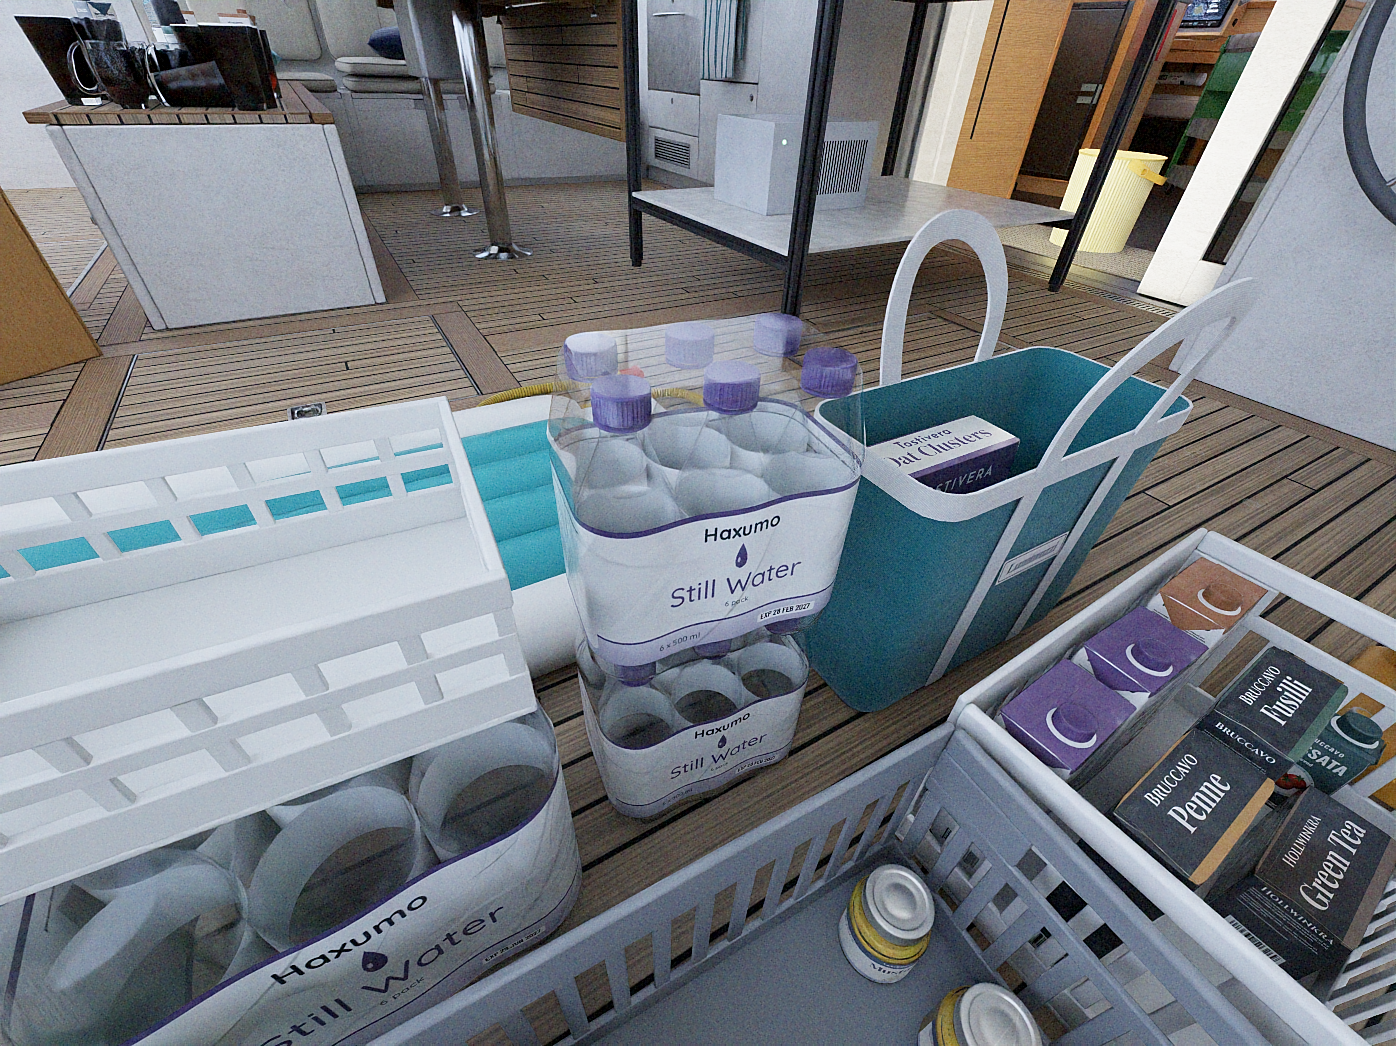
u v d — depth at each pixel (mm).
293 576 344
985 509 455
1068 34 3174
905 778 416
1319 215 1173
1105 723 424
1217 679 710
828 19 1080
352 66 2586
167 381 1230
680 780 524
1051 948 430
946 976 461
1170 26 3108
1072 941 359
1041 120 3408
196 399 1173
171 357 1323
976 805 402
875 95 2296
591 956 321
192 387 1213
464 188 3073
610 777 507
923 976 460
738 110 2619
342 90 2742
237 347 1379
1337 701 449
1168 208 3340
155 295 1400
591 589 366
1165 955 306
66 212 2360
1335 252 1169
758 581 398
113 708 189
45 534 294
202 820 232
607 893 506
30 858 207
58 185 2730
